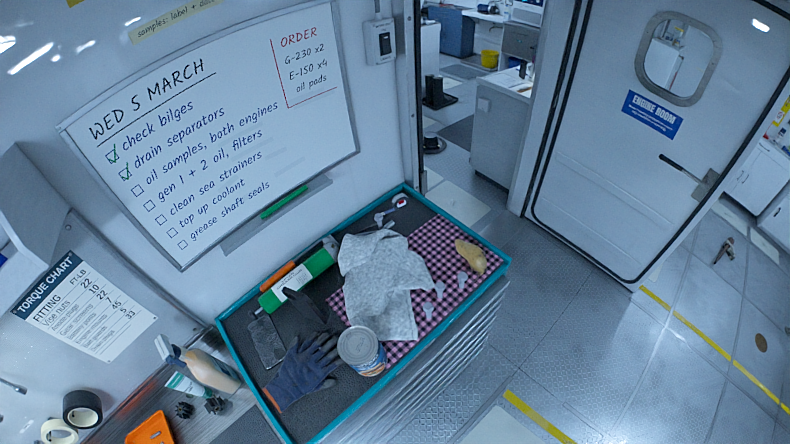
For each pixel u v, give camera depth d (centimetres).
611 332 176.4
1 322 17.4
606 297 191.6
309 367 63.8
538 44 146.6
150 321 50.0
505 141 210.6
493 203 238.3
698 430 133.7
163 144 37.4
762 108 75.2
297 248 82.8
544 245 215.6
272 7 38.1
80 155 24.7
